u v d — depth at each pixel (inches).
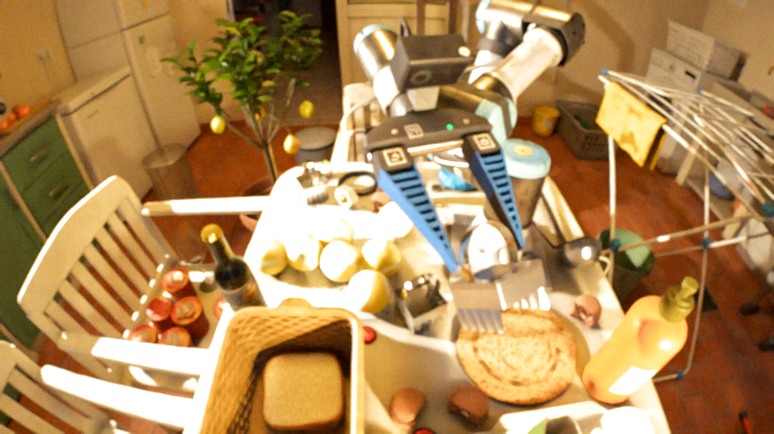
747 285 53.77
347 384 17.93
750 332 45.17
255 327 17.51
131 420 40.34
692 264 60.28
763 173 23.29
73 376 20.24
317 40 41.51
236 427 14.86
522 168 18.86
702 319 49.74
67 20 60.57
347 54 93.86
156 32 77.09
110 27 64.10
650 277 58.61
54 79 64.99
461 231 26.68
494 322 10.48
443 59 11.42
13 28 46.89
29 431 34.69
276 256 23.01
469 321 11.55
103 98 62.65
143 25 71.07
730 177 30.30
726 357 42.85
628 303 54.54
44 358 45.77
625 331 13.69
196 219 75.77
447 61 11.51
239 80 37.52
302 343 18.33
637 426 14.51
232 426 14.41
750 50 60.00
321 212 29.43
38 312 21.25
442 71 12.07
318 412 15.39
